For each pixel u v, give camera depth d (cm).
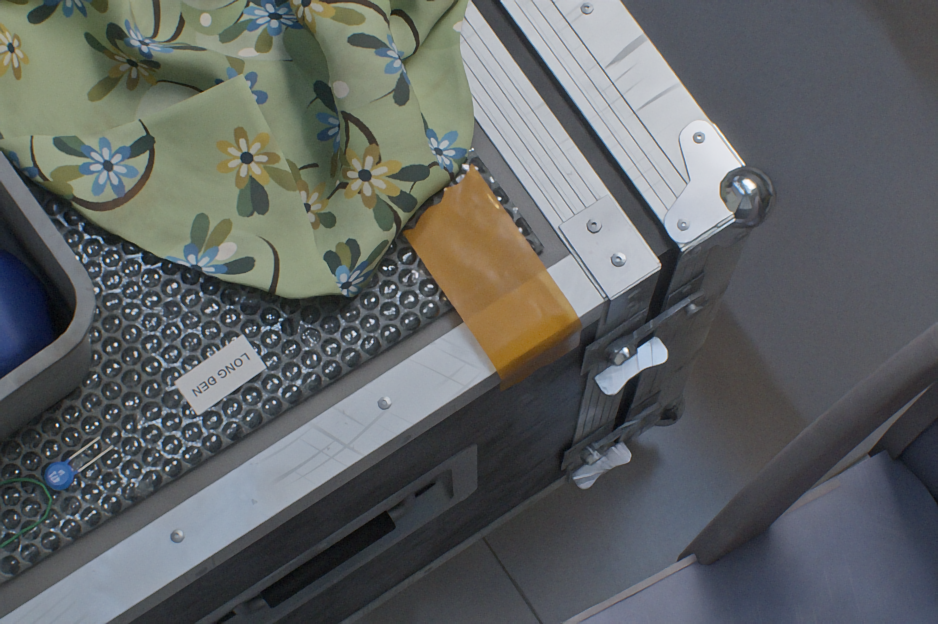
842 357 156.6
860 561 107.6
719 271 108.9
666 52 163.6
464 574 152.1
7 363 91.7
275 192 98.5
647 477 154.1
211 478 95.5
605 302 98.1
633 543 152.7
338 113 95.8
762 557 107.6
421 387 96.6
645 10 164.6
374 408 96.3
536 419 115.4
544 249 98.6
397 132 94.6
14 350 91.5
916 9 164.6
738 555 107.5
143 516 95.0
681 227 98.4
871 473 108.4
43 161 96.8
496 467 121.4
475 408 102.2
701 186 99.1
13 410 91.1
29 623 93.5
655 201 99.1
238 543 95.6
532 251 97.7
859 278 158.3
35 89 99.6
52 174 96.9
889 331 157.2
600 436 133.0
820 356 156.6
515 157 99.7
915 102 162.4
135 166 98.9
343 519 106.8
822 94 162.6
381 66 94.5
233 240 97.7
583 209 99.0
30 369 85.7
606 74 100.9
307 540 105.9
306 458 95.6
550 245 98.6
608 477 154.1
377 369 97.0
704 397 155.8
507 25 102.3
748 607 107.2
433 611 151.3
